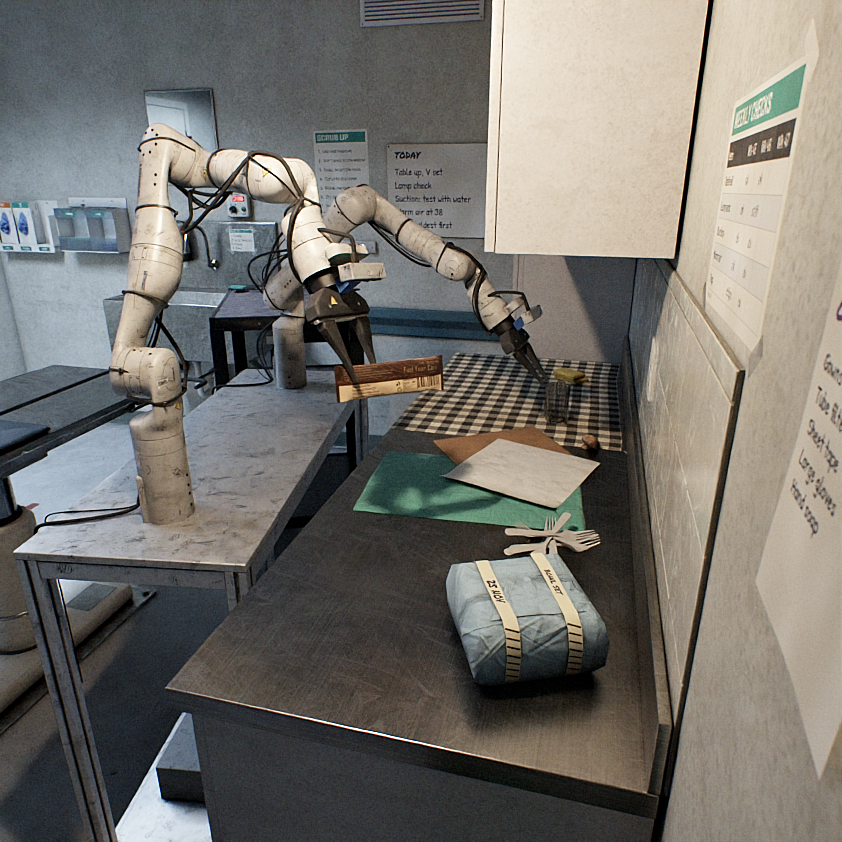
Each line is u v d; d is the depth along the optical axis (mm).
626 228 1085
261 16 3241
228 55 3348
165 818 1512
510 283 3372
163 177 1175
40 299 4184
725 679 510
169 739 1738
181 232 1138
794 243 436
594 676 880
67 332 4218
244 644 940
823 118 400
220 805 932
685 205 1063
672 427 906
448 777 796
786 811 352
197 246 3741
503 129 1082
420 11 3041
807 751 330
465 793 798
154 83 3501
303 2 3168
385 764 817
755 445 487
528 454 1568
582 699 841
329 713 819
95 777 1357
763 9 605
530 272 2380
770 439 449
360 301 1098
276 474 1436
